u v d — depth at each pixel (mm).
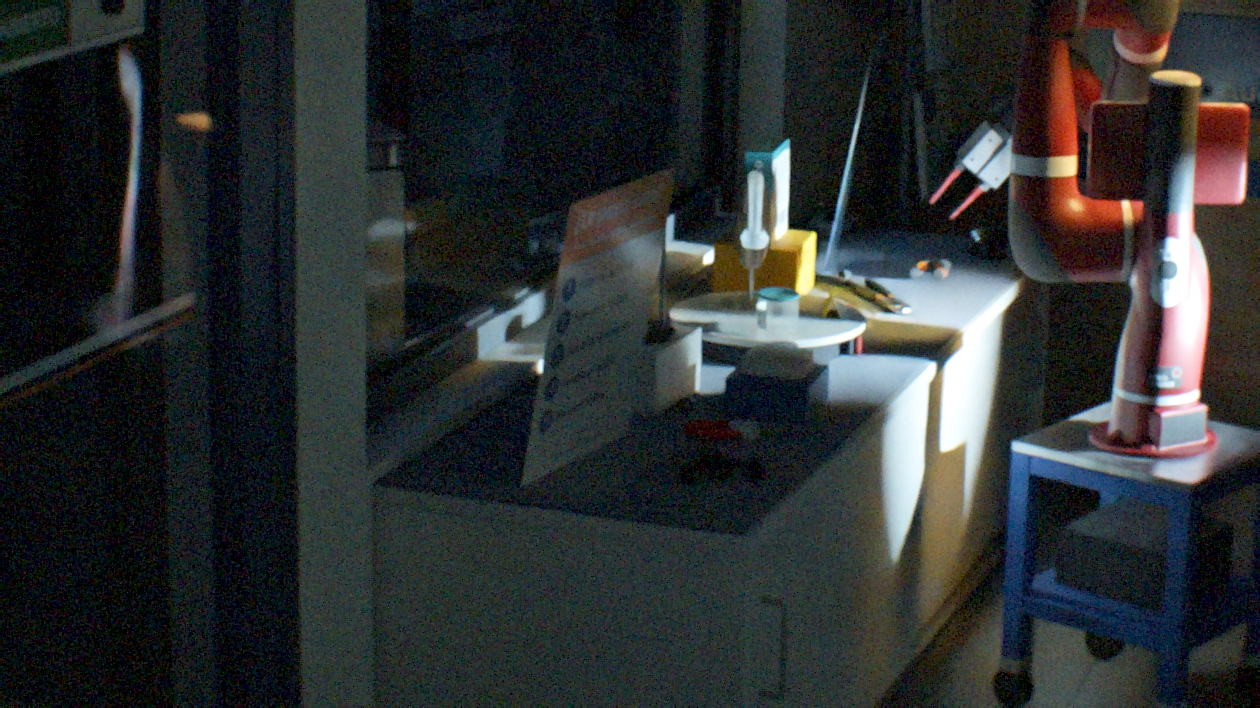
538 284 4790
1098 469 4585
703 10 5656
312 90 3703
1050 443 4674
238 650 3657
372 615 4001
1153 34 4703
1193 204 6008
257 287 3608
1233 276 6005
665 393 4343
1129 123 4625
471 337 4493
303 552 3779
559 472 4030
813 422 4314
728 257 4995
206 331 3761
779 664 4000
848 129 6083
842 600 4287
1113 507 4819
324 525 3834
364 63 3844
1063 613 4662
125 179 3842
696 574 3835
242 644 3654
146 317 3403
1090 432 4705
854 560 4332
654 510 3890
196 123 3716
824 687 4234
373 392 4165
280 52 3614
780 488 3999
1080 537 4687
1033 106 4659
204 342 3765
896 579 4586
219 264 3573
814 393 4330
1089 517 4765
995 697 4804
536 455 3970
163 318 3779
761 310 4598
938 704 4769
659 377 4316
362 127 3854
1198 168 4641
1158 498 4521
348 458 3891
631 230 4042
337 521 3872
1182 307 4619
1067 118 4668
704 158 5650
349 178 3828
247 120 3549
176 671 3864
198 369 3774
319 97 3724
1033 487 4690
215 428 3614
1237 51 5924
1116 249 4660
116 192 3835
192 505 3812
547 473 4018
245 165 3553
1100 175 4640
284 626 3745
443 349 4395
